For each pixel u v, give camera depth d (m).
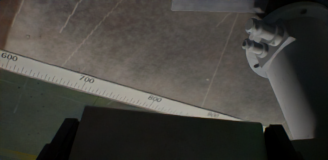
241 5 0.427
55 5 0.400
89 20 0.421
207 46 0.474
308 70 0.393
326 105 0.361
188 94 0.535
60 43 0.439
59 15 0.411
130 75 0.493
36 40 0.430
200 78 0.515
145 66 0.485
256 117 0.599
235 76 0.522
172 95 0.532
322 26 0.439
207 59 0.491
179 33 0.453
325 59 0.394
